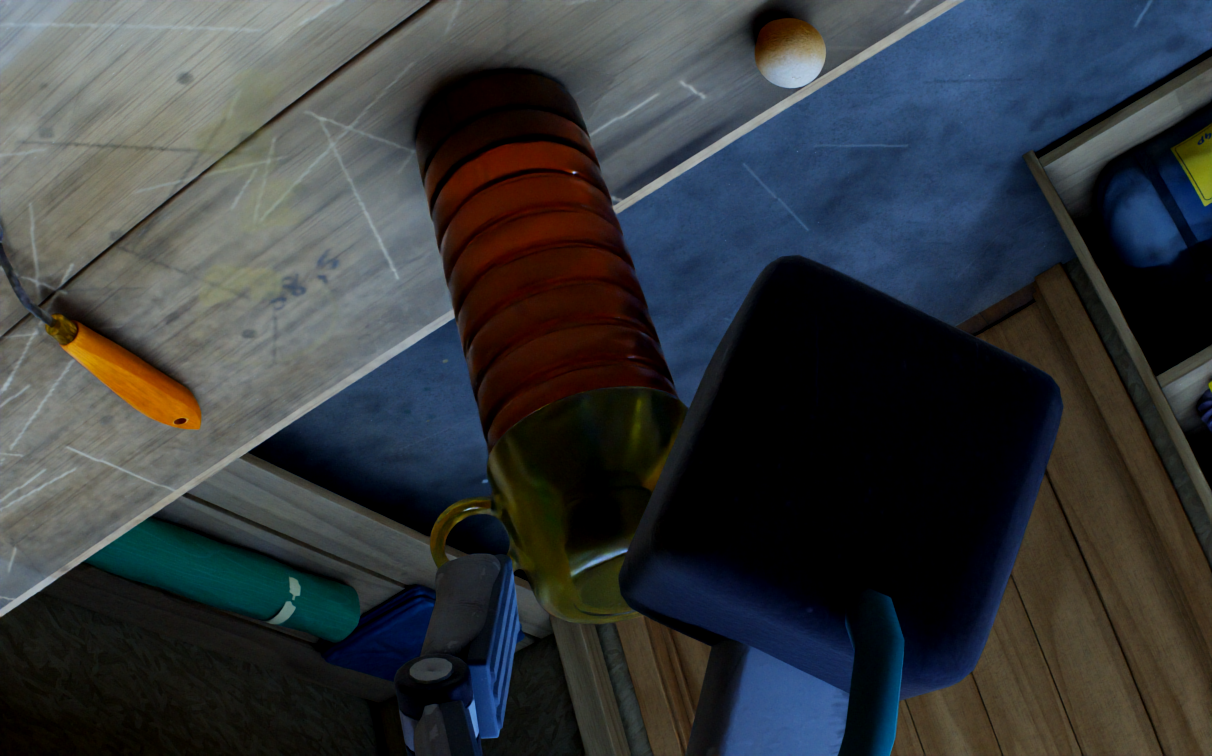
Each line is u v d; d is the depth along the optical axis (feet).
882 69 6.344
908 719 7.896
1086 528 7.641
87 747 7.034
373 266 2.015
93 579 7.166
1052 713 7.446
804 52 1.763
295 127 1.758
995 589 0.304
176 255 1.889
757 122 1.968
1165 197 6.804
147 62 1.608
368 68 1.711
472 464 8.224
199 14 1.572
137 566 6.566
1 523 2.294
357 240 1.962
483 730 0.747
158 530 6.654
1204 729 6.869
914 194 7.173
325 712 8.966
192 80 1.651
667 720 8.397
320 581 7.536
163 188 1.783
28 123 1.628
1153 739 7.075
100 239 1.825
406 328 2.149
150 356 2.047
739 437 0.306
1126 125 6.913
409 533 7.613
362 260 1.999
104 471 2.250
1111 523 7.569
